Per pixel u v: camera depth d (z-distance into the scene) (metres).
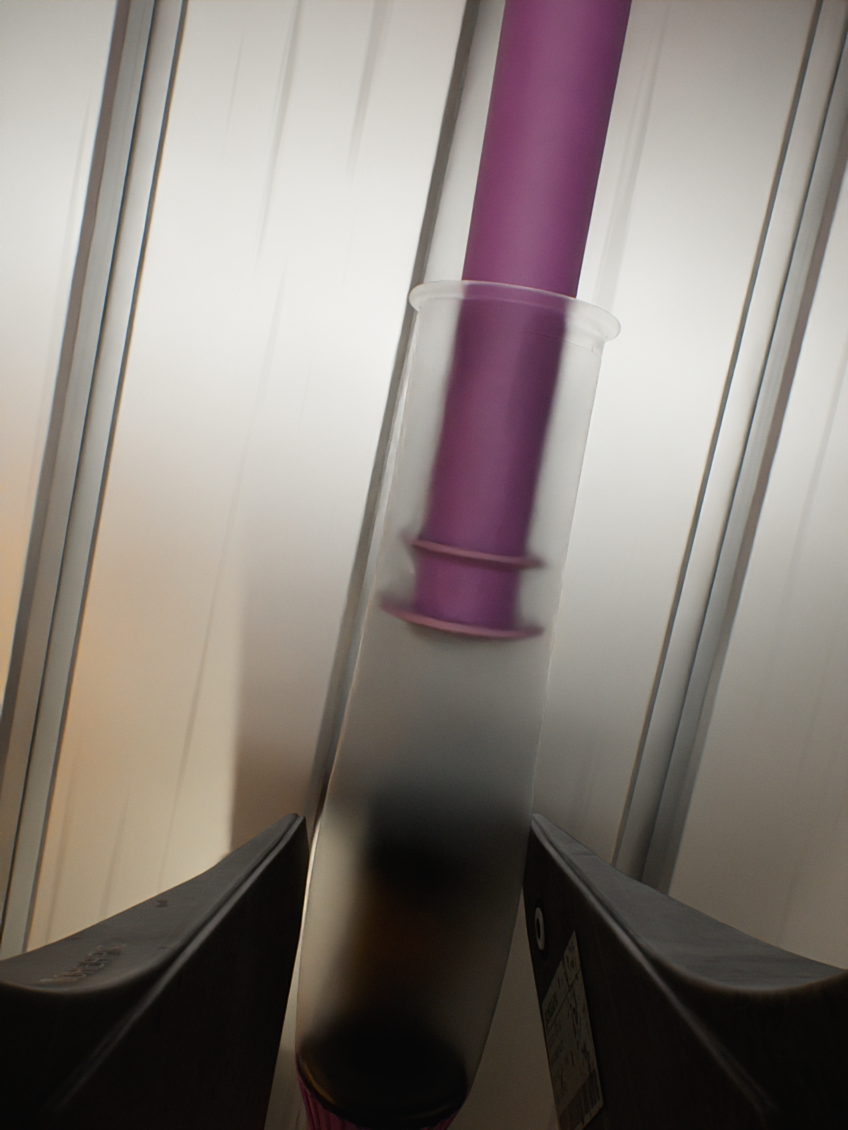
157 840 0.148
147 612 0.144
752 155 0.137
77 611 0.157
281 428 0.141
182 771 0.147
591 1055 0.092
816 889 0.149
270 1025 0.113
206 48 0.135
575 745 0.147
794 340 0.141
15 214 0.138
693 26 0.135
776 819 0.148
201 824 0.148
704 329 0.140
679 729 0.156
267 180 0.137
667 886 0.150
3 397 0.141
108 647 0.145
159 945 0.076
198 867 0.149
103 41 0.135
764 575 0.144
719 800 0.148
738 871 0.149
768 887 0.149
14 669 0.146
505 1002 0.151
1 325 0.140
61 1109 0.051
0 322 0.140
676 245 0.139
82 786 0.147
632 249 0.139
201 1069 0.081
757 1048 0.054
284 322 0.140
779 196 0.149
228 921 0.088
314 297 0.139
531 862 0.130
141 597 0.144
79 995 0.055
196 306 0.139
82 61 0.136
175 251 0.139
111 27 0.135
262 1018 0.108
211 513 0.143
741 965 0.070
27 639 0.147
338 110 0.136
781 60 0.136
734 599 0.145
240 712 0.146
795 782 0.147
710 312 0.140
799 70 0.136
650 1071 0.073
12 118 0.137
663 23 0.135
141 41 0.143
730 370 0.141
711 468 0.154
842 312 0.140
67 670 0.158
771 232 0.150
